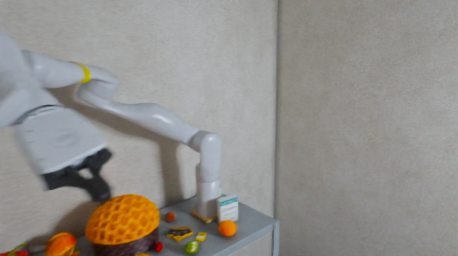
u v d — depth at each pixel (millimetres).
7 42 478
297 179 1554
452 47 956
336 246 1430
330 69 1303
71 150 416
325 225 1461
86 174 968
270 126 1585
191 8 1137
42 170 387
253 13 1366
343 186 1347
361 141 1245
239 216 1092
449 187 1026
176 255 862
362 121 1228
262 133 1549
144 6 1009
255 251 1674
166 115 902
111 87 780
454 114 981
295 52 1433
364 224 1297
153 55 1062
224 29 1265
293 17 1408
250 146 1501
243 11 1322
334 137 1343
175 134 960
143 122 868
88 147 430
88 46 909
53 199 913
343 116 1291
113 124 1003
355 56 1205
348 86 1250
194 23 1157
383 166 1190
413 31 1032
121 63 988
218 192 1072
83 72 678
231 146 1408
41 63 561
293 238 1645
